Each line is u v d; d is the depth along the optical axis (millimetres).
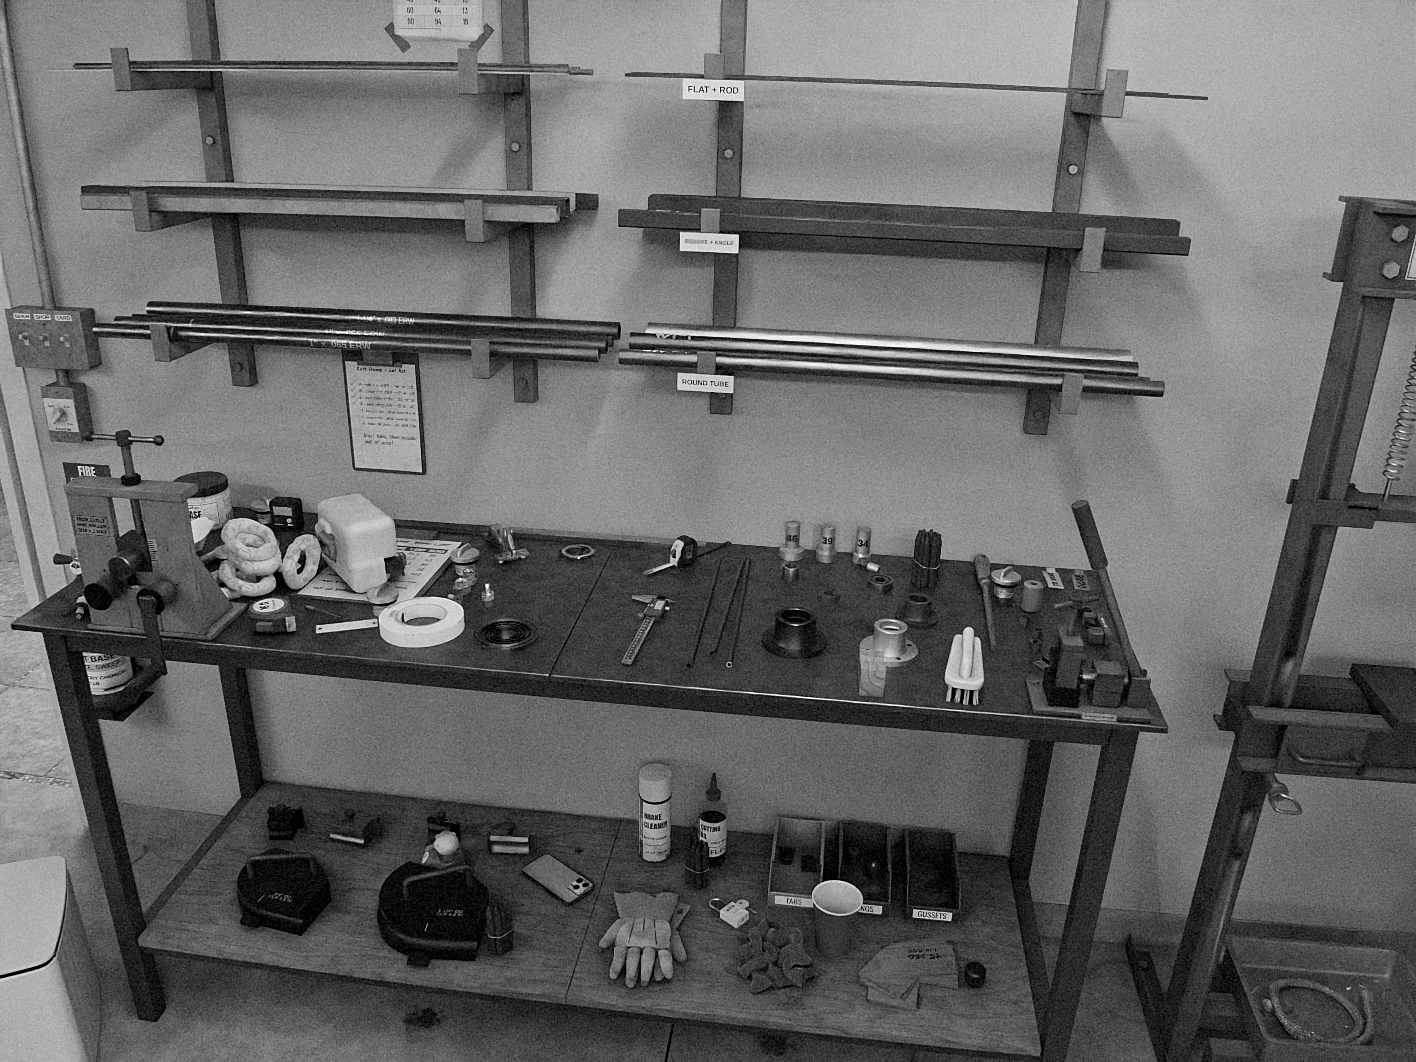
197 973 2264
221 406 2201
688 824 2449
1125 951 2402
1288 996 2094
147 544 1686
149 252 2095
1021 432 2022
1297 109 1759
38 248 2086
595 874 2273
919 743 2298
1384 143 1761
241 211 1784
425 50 1893
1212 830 1957
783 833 2357
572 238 1988
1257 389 1939
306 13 1892
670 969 1992
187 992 2215
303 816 2376
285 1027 2146
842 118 1855
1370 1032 1983
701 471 2128
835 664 1729
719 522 2164
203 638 1737
